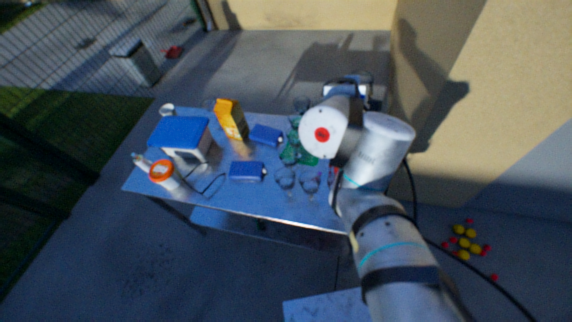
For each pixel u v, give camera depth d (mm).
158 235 1919
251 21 3424
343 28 3203
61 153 2002
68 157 2056
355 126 395
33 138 1811
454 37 909
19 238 2067
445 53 982
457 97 985
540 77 842
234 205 1042
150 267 1785
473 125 1084
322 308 908
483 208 1696
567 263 1474
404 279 270
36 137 1828
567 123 974
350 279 1575
